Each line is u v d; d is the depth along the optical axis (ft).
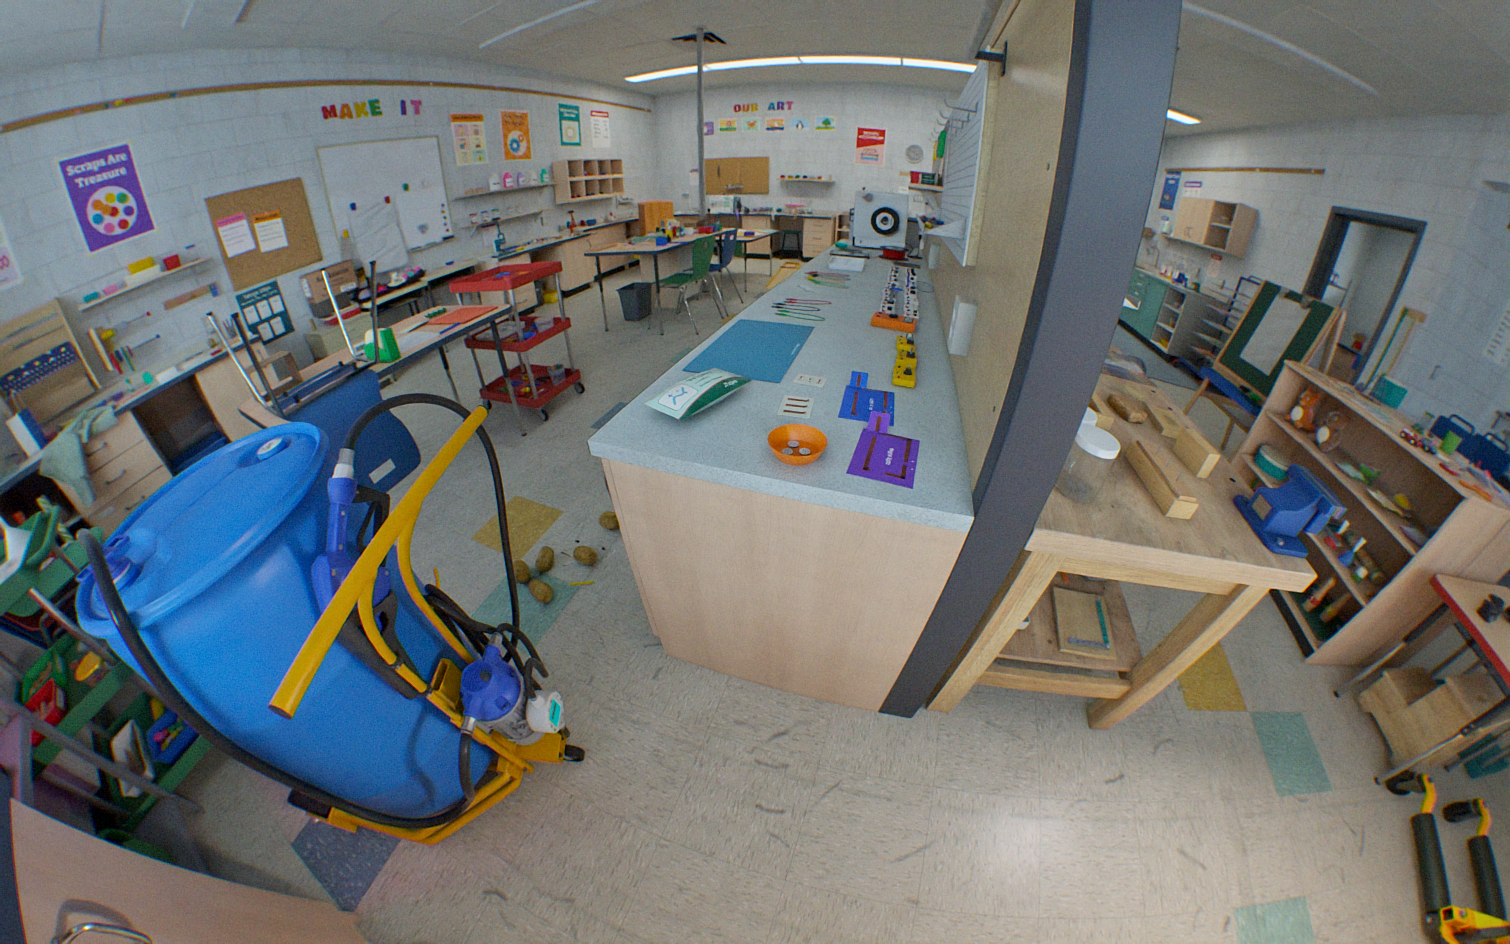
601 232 16.859
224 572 0.927
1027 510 1.863
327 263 7.475
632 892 2.105
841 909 2.049
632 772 2.909
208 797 1.548
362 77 6.300
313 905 1.127
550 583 4.530
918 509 2.058
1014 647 3.051
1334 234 5.335
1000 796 2.636
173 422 4.425
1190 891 1.551
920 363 3.551
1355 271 9.234
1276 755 2.152
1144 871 1.819
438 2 5.281
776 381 3.152
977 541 2.054
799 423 2.684
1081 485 2.144
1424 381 3.518
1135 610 4.020
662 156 20.816
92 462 2.343
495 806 2.471
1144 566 1.795
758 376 3.220
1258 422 4.515
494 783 2.332
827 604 2.681
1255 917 1.147
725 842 2.484
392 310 9.834
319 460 1.532
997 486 1.848
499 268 7.353
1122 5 0.693
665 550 2.873
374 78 6.611
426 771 1.909
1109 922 1.593
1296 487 1.589
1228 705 2.766
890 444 2.498
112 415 2.608
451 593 4.240
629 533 2.899
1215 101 7.066
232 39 2.955
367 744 1.537
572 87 13.543
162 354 4.065
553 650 3.822
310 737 1.258
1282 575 1.478
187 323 4.474
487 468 6.300
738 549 2.626
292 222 6.199
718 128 19.199
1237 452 4.945
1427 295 2.957
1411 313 3.396
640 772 2.917
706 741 3.194
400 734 1.738
